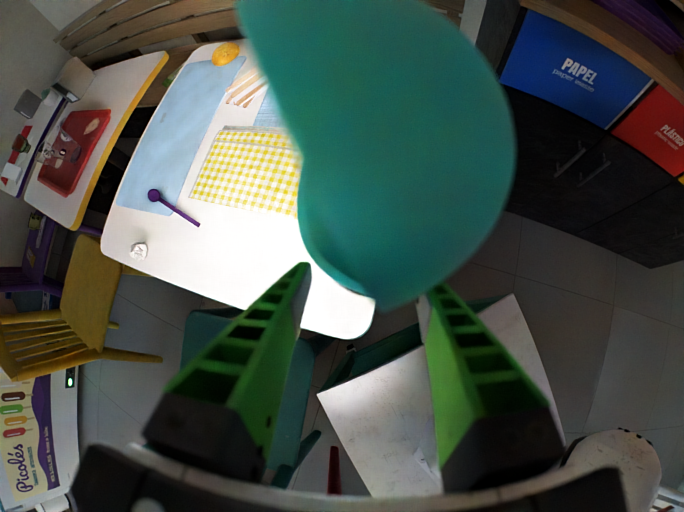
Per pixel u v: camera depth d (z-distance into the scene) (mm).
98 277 847
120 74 650
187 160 498
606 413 841
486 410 58
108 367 1228
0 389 579
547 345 985
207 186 468
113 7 742
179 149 508
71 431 1047
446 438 57
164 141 521
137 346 1226
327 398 466
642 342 871
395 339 881
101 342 797
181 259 458
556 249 1060
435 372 76
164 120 538
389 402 451
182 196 485
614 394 854
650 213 581
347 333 399
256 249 442
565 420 888
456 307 87
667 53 199
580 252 1036
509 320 450
